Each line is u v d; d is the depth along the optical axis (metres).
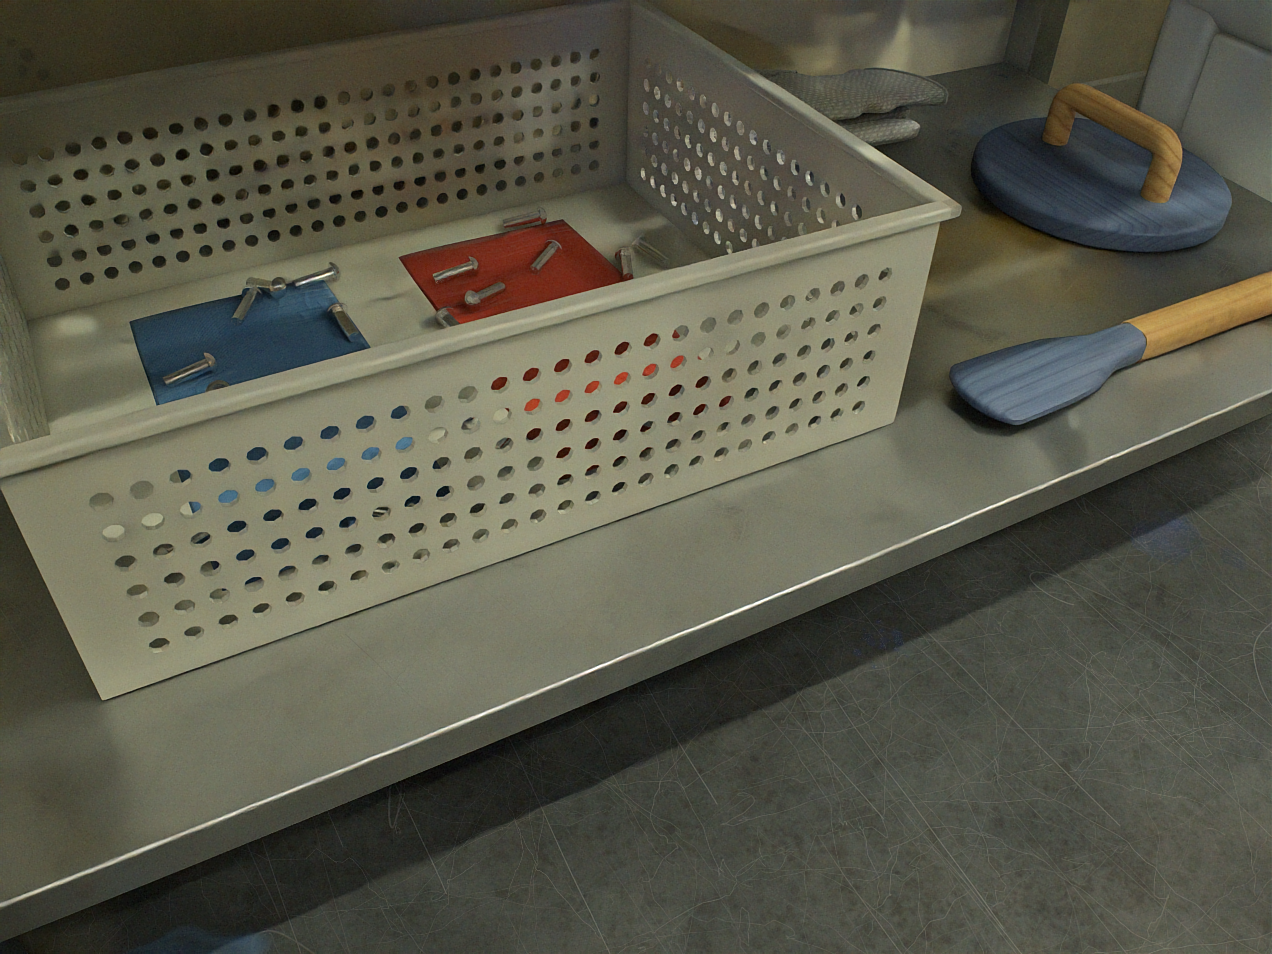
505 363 0.397
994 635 0.597
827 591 0.469
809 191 0.539
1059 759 0.538
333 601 0.427
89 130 0.535
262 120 0.575
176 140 0.560
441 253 0.634
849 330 0.480
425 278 0.615
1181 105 0.834
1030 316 0.616
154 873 0.366
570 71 0.646
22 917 0.347
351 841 0.493
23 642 0.420
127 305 0.590
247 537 0.387
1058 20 0.875
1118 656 0.588
